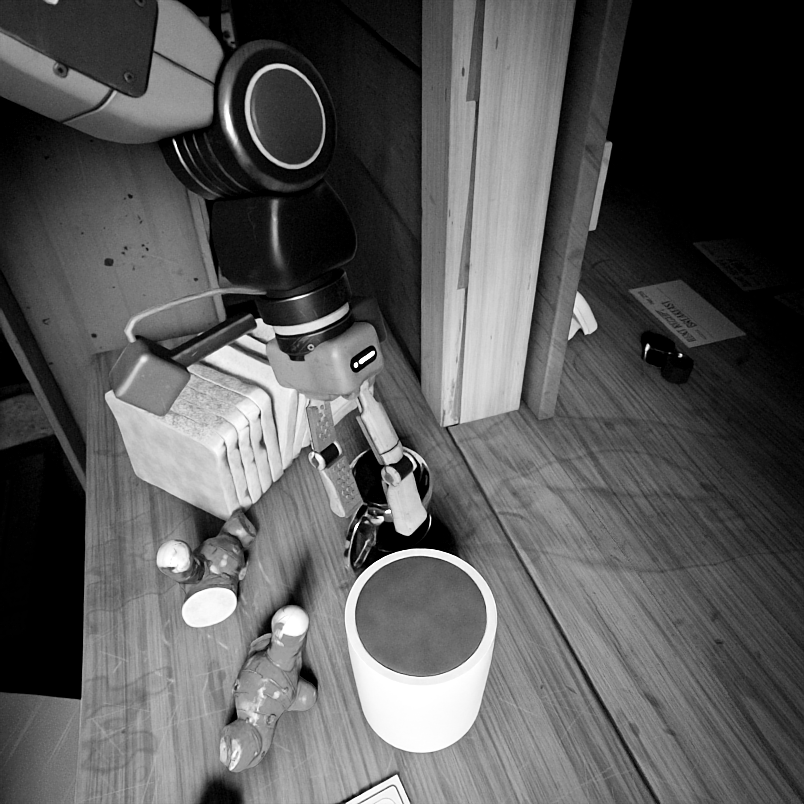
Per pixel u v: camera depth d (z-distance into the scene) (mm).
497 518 583
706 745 439
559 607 514
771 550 552
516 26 440
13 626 1341
